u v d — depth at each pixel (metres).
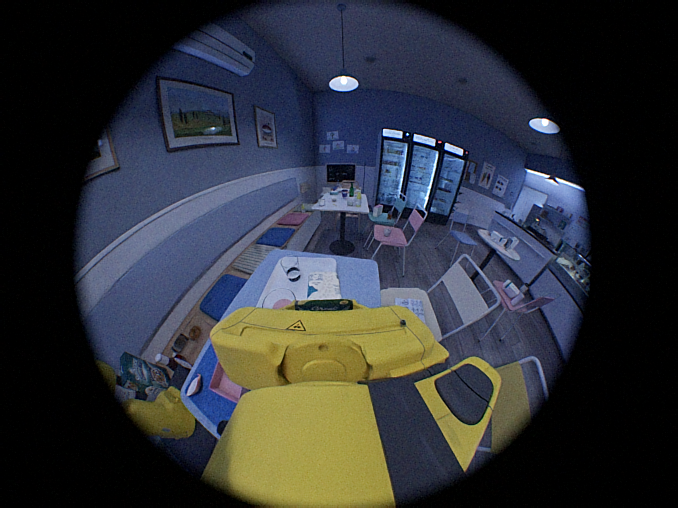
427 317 0.598
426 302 0.678
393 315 0.112
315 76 1.182
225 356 0.054
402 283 1.370
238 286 0.789
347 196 1.628
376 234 1.355
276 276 0.531
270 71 0.651
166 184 0.374
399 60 0.590
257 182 1.270
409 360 0.062
